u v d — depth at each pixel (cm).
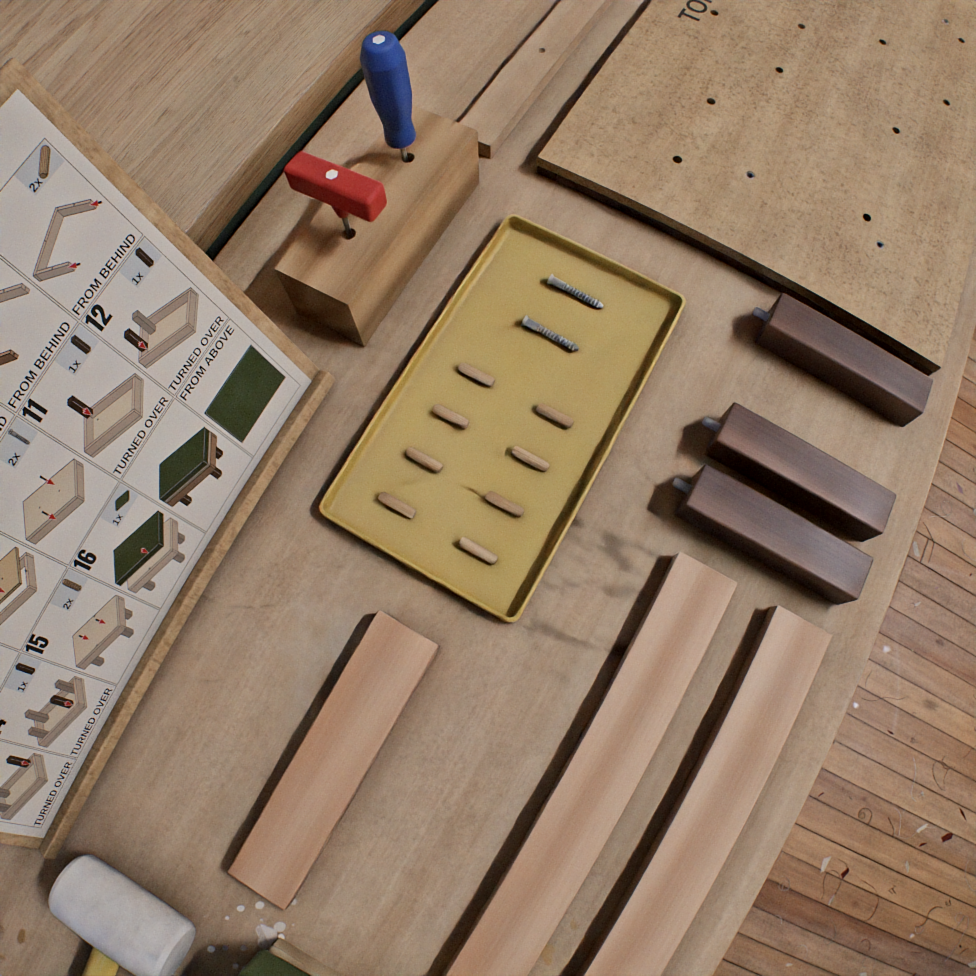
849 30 65.6
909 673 128.3
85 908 40.5
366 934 45.4
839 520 51.6
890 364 53.1
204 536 51.1
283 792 46.6
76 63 37.7
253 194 70.9
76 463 41.1
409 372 55.8
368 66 43.1
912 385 52.7
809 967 113.2
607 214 60.9
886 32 65.8
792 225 58.0
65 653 43.8
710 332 57.7
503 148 62.9
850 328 57.4
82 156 35.1
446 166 54.1
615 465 54.7
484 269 59.0
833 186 59.3
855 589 48.4
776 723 47.6
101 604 45.3
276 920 45.6
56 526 41.1
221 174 57.7
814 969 113.0
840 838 120.0
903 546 52.8
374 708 48.2
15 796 42.7
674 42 64.1
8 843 42.8
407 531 53.1
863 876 117.8
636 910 44.3
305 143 74.3
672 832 45.7
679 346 57.4
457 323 57.6
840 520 51.5
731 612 51.6
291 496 54.1
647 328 57.5
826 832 120.5
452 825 47.7
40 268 35.5
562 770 48.2
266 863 45.2
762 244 57.4
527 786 48.4
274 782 48.4
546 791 48.3
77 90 39.1
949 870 117.1
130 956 39.6
